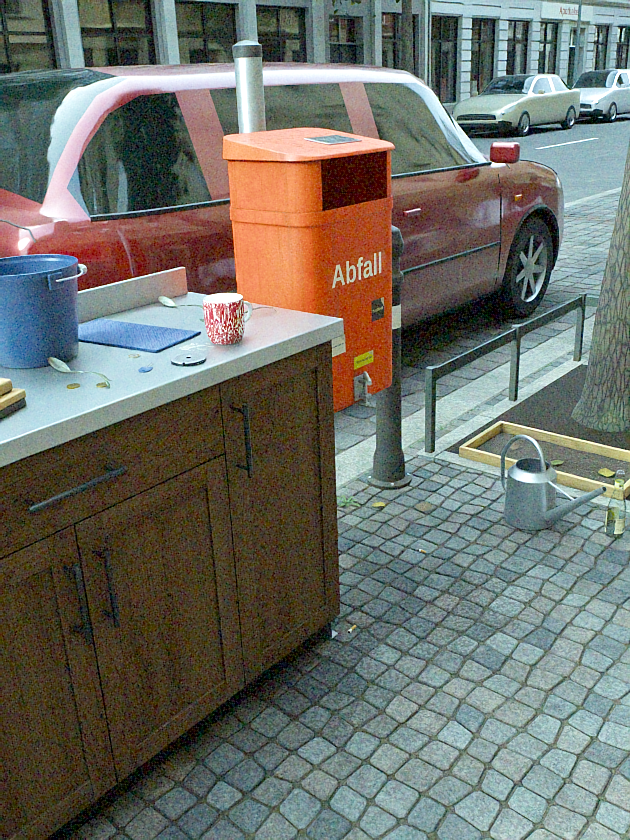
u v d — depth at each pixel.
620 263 3.303
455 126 4.428
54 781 1.563
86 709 1.577
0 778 1.465
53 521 1.426
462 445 3.310
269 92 3.392
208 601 1.790
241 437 1.749
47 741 1.529
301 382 1.874
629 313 3.353
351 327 2.282
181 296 2.165
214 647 1.839
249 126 2.293
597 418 3.518
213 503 1.726
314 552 2.056
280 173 2.056
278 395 1.823
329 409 1.966
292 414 1.874
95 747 1.616
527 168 4.841
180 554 1.693
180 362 1.614
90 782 1.626
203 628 1.797
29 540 1.397
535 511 2.738
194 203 3.022
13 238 2.759
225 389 1.681
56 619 1.485
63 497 1.380
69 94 2.930
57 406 1.435
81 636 1.529
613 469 3.141
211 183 3.101
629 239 3.256
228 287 3.151
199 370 1.590
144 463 1.557
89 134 2.826
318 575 2.091
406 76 4.134
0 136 3.028
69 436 1.390
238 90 2.272
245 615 1.888
